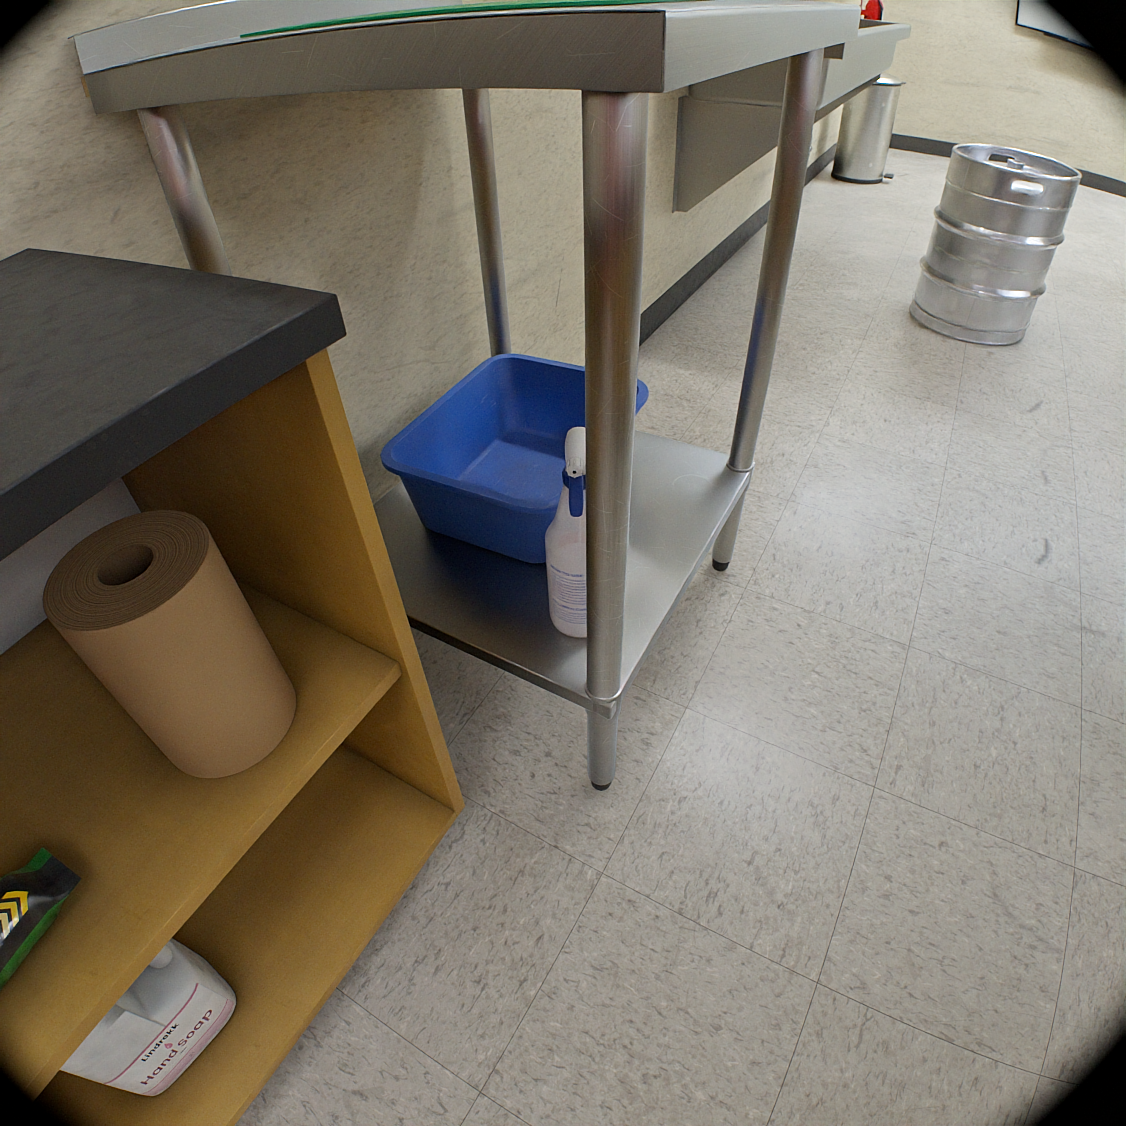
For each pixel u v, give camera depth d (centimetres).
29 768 54.3
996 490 142.1
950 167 178.3
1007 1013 70.0
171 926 45.3
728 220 237.5
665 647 115.0
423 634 119.9
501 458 115.8
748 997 75.1
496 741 103.1
